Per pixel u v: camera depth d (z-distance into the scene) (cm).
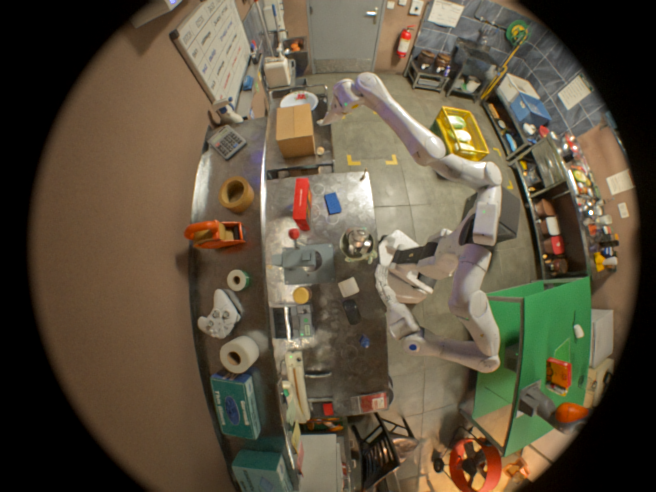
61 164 14.1
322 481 49.7
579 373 93.2
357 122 226.6
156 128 35.7
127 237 30.0
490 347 48.6
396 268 135.0
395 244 162.9
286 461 44.6
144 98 29.0
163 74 32.6
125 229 29.5
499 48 157.9
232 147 61.1
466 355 54.8
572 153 120.1
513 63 173.6
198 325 49.6
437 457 155.9
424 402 172.5
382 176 213.7
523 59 160.1
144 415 23.3
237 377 47.3
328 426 157.3
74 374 13.4
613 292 105.8
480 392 151.5
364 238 86.7
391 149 220.0
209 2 37.8
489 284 194.1
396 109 52.7
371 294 108.4
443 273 85.4
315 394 95.0
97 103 17.8
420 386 176.2
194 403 40.2
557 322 103.7
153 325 34.6
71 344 14.4
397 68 234.7
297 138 106.9
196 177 57.5
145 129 32.0
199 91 51.4
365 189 118.2
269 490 35.0
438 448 158.8
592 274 108.6
